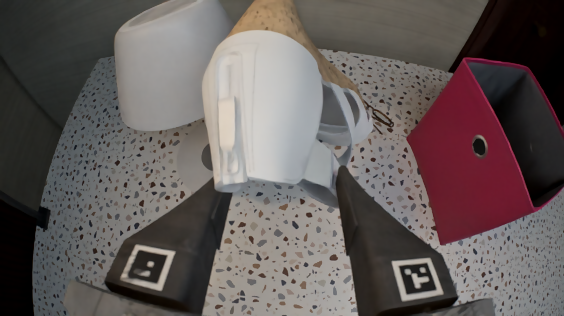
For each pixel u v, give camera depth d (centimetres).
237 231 49.4
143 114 24.9
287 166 11.7
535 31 63.4
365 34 71.5
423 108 63.1
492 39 80.4
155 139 57.2
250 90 11.2
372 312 7.9
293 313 43.2
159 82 23.1
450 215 43.9
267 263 47.1
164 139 57.2
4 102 69.8
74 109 61.4
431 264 8.7
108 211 49.5
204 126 57.0
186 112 25.3
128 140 57.0
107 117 59.9
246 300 44.0
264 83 11.4
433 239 49.0
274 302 44.0
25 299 77.0
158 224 10.1
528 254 45.8
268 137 11.1
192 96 24.9
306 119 13.1
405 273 8.5
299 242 48.9
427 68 69.9
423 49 72.5
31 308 80.4
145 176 53.3
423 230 49.9
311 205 51.9
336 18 67.4
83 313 5.2
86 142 56.6
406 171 55.4
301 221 50.6
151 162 54.8
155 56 21.7
